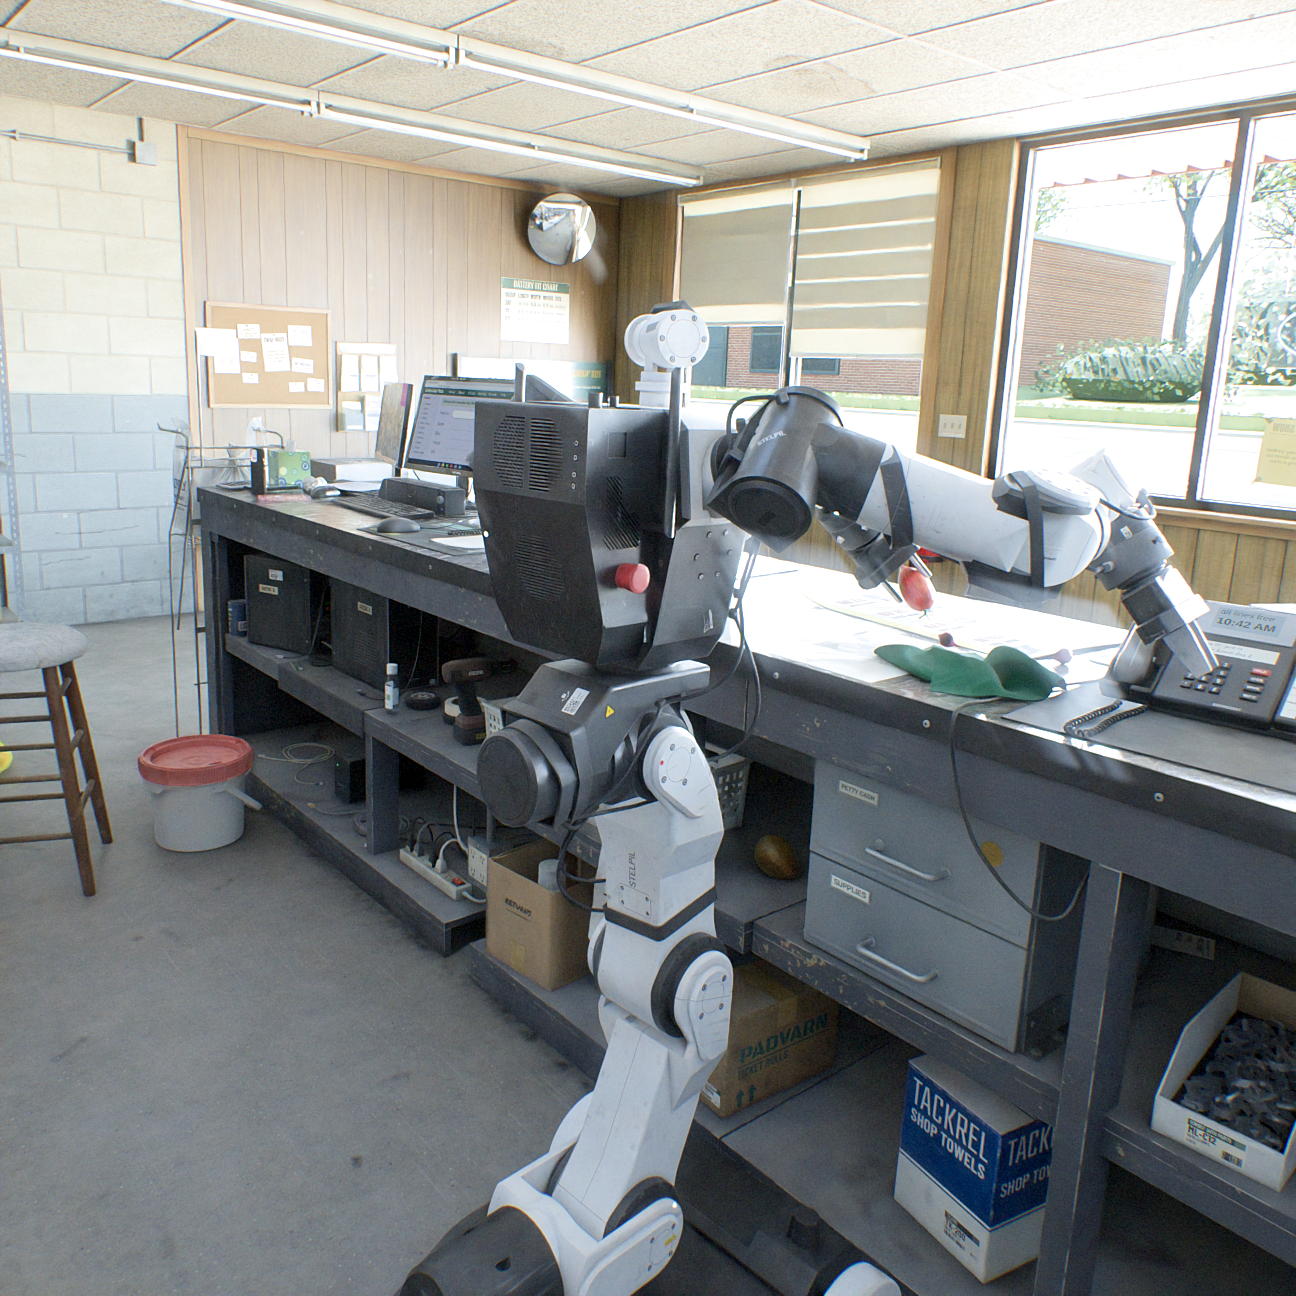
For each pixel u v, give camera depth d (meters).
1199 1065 1.501
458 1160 2.036
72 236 5.612
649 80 4.641
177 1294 1.723
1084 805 1.368
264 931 2.828
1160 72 4.257
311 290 6.450
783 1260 1.573
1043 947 1.554
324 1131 2.100
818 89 4.673
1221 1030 1.560
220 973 2.627
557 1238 1.430
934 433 5.945
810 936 1.843
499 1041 2.401
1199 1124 1.372
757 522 1.154
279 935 2.811
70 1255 1.790
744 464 1.142
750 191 6.786
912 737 1.559
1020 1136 1.649
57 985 2.553
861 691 1.615
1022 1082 1.538
